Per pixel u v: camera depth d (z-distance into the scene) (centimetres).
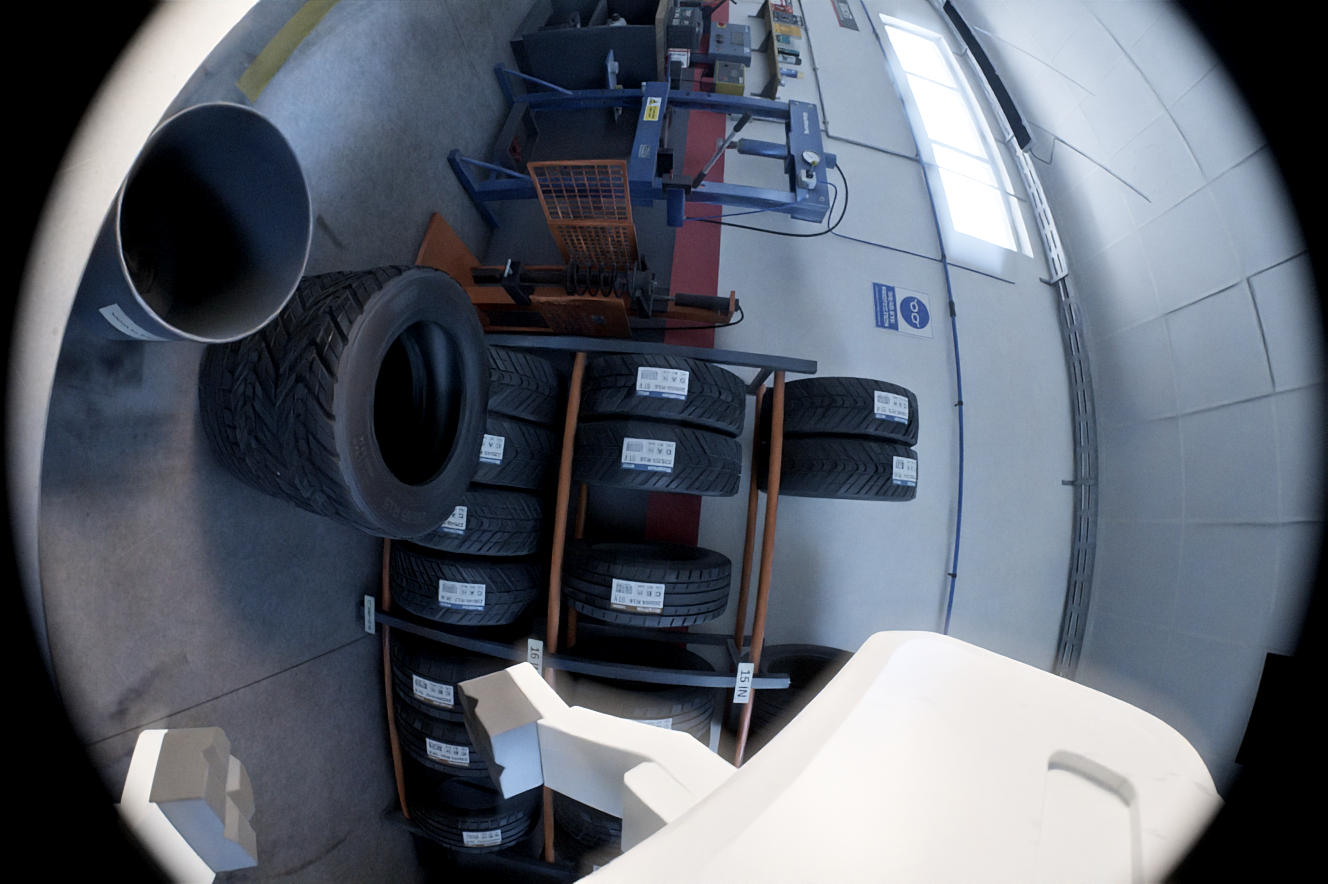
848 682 5.6
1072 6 107.3
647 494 184.3
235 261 47.2
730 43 213.7
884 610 175.0
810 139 169.7
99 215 5.4
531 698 5.9
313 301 59.0
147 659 35.9
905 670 5.7
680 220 179.9
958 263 201.1
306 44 54.9
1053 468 183.1
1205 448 97.3
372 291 59.8
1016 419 187.5
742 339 194.0
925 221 205.1
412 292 69.8
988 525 179.6
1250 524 64.7
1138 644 118.7
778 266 199.6
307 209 45.6
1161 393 128.6
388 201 117.0
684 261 200.2
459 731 107.8
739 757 118.2
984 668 5.4
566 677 122.6
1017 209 211.2
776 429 134.6
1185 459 110.4
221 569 63.8
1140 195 121.8
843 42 233.4
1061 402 188.7
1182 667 84.4
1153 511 129.4
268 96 52.5
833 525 181.4
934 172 211.5
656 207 205.3
